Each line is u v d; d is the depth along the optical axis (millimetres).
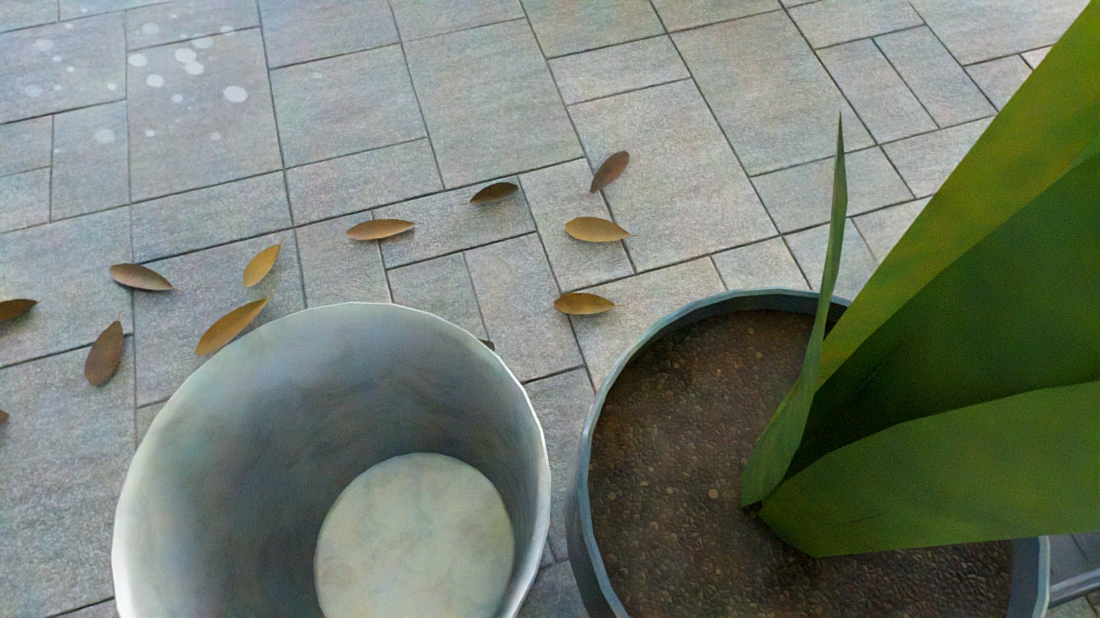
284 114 890
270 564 541
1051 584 621
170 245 793
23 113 886
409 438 640
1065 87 190
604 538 417
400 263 785
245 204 821
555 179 844
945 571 408
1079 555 633
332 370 504
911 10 997
